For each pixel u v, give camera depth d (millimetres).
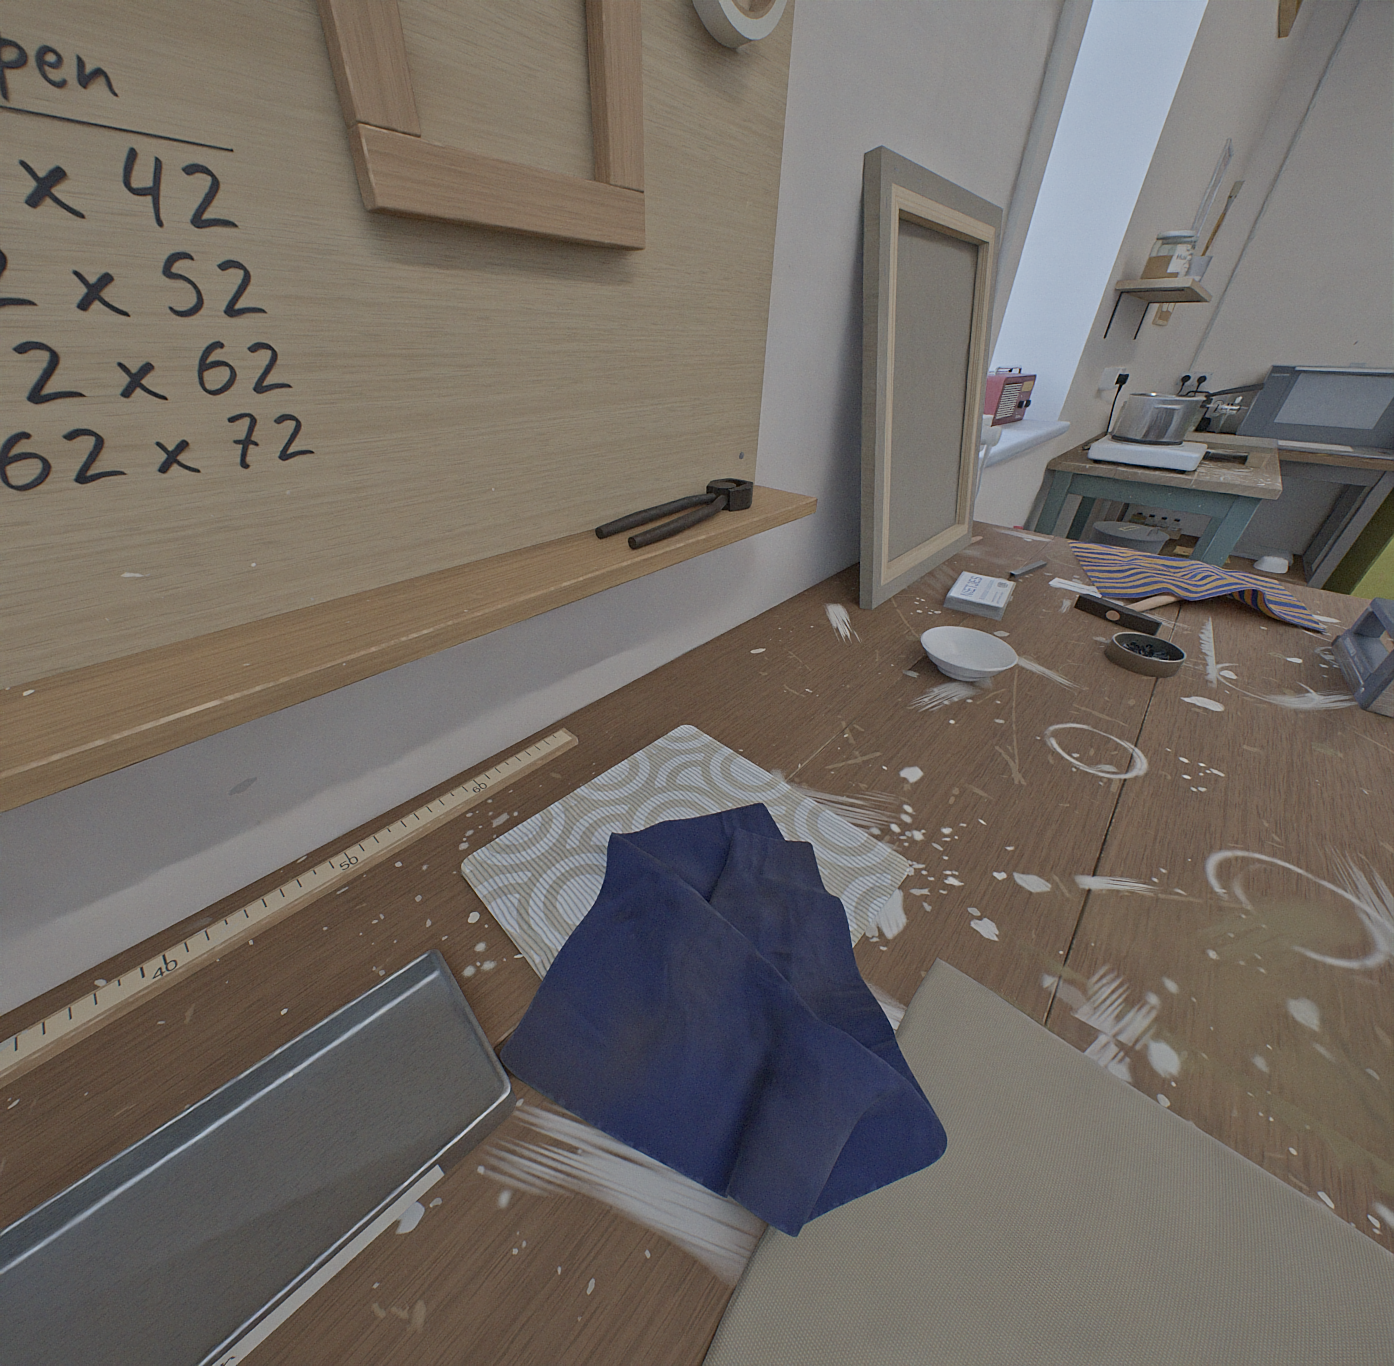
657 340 426
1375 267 2364
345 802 400
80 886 302
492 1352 198
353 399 294
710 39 365
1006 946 333
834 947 320
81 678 246
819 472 719
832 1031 250
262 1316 192
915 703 556
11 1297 206
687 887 335
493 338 335
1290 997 310
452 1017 292
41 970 303
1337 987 315
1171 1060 281
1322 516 2741
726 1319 205
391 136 251
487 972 316
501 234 316
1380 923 350
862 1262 217
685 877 362
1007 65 680
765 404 583
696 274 429
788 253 522
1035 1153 247
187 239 229
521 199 300
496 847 387
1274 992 312
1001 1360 197
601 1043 279
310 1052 274
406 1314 205
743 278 467
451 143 283
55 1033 278
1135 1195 236
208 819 337
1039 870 382
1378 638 630
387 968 317
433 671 412
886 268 588
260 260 248
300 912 347
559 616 483
